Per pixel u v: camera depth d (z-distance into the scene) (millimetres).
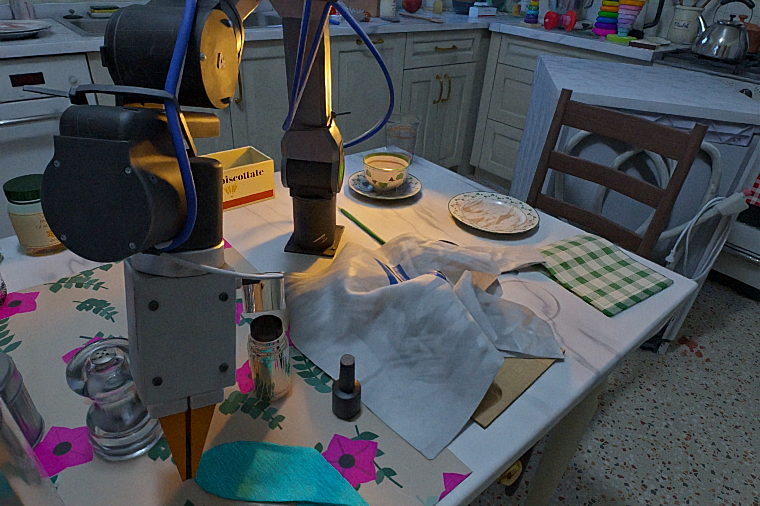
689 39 2248
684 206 1430
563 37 2233
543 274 724
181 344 312
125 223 230
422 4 2898
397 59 2248
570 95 1219
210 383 332
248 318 595
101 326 566
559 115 1242
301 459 431
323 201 695
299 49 446
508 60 2524
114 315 584
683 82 1563
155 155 243
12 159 1444
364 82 2185
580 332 614
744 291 2069
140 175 224
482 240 800
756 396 1582
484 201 912
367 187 938
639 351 1741
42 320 568
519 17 2823
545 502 1031
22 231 659
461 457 450
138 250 237
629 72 1648
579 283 701
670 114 1310
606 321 636
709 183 1369
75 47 1406
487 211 881
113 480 406
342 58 2057
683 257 1514
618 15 2146
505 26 2442
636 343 610
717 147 1324
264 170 843
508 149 2702
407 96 2395
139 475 412
